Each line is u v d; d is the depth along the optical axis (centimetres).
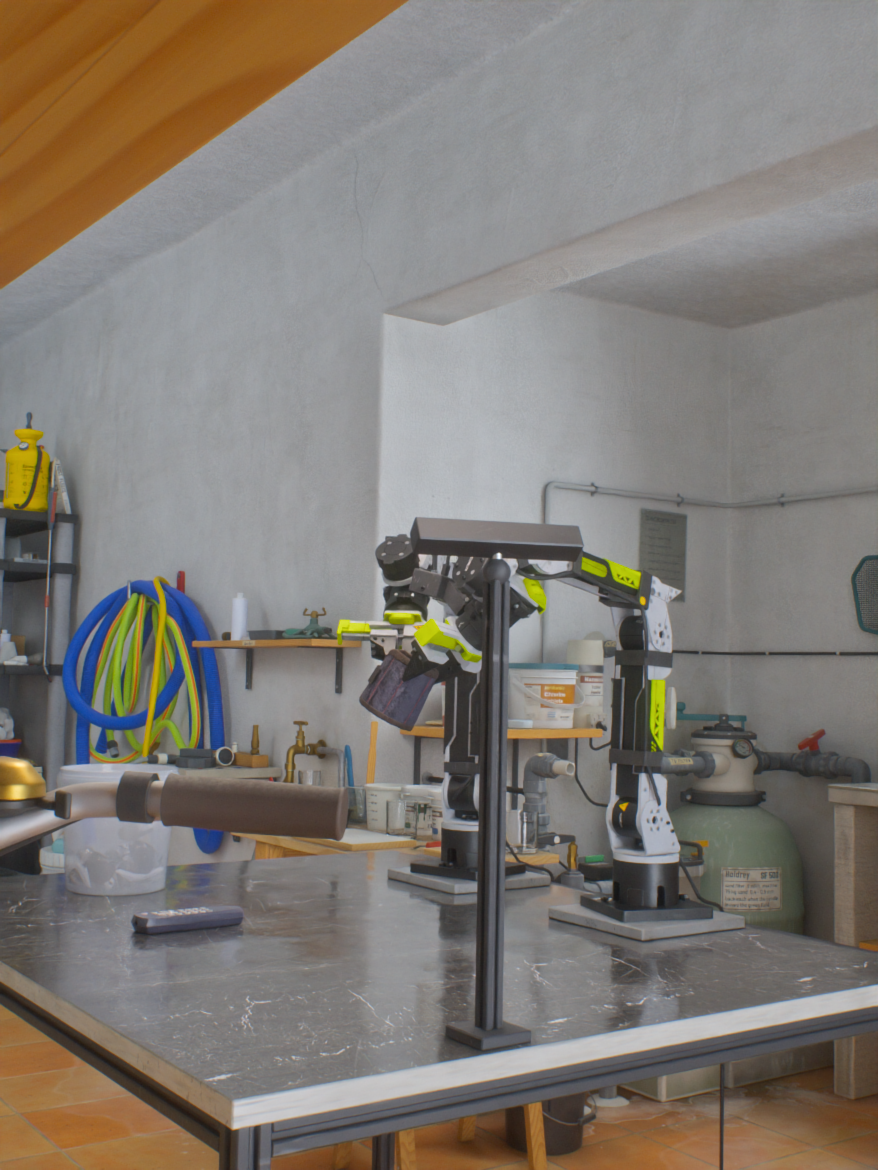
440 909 201.6
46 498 597.6
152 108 25.3
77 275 580.6
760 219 375.9
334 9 21.4
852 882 386.7
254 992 147.1
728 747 428.1
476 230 369.2
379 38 358.7
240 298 486.5
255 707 459.1
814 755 436.8
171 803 82.0
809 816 452.4
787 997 150.0
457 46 362.7
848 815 389.0
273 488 457.1
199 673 493.8
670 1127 356.2
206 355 507.4
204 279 513.1
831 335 456.3
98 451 592.0
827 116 271.8
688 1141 345.7
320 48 22.7
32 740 642.6
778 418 473.3
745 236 390.7
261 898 208.0
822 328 459.7
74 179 29.1
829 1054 415.4
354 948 171.7
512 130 358.7
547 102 346.6
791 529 465.7
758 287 440.4
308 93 394.3
